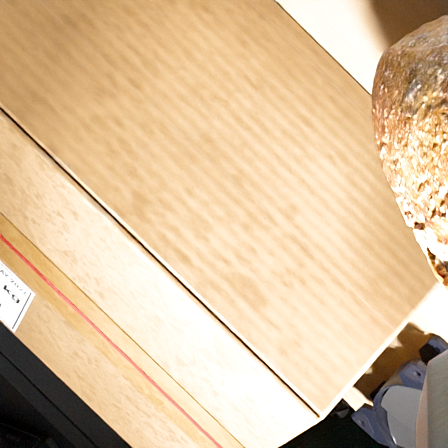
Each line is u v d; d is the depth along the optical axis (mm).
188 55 630
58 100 596
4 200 644
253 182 621
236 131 627
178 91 622
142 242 590
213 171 615
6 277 716
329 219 630
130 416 744
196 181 610
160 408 703
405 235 644
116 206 590
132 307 635
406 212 558
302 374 598
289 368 597
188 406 676
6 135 591
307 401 596
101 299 653
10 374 1902
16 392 1909
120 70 613
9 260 694
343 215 634
